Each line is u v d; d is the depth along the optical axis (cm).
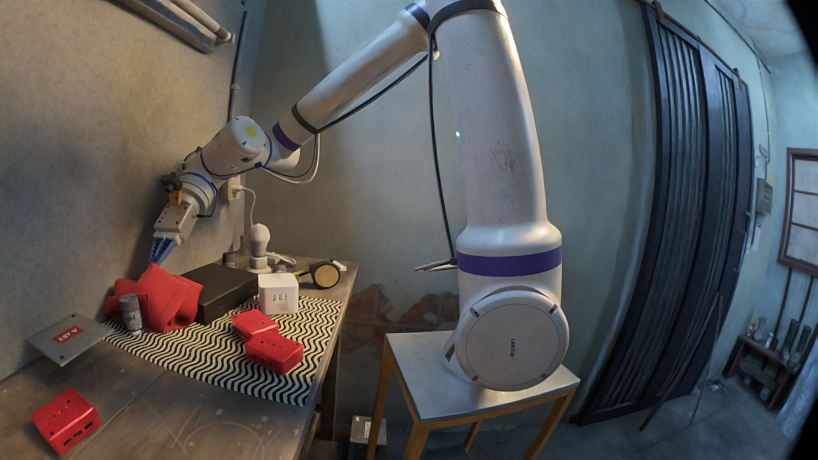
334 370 95.0
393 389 110.4
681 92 66.2
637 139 79.0
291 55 90.1
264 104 94.5
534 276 30.3
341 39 87.2
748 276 73.2
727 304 74.8
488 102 31.1
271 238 103.4
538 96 83.0
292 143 65.0
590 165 84.8
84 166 34.9
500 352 32.2
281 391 33.9
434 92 87.7
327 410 99.3
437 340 69.1
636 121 77.6
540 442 51.7
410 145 92.1
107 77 35.0
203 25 49.7
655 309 87.0
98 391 24.5
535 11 75.6
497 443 101.4
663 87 65.9
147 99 47.1
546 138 85.6
